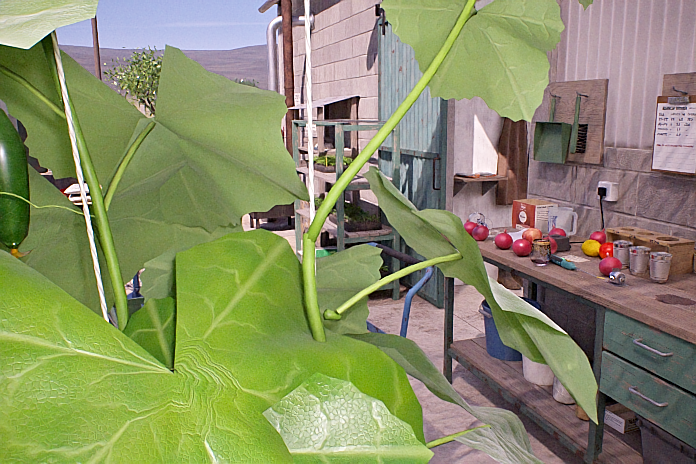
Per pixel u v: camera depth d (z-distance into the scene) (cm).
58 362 24.1
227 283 32.0
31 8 17.5
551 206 306.7
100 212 34.6
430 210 29.8
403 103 33.2
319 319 33.6
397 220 44.2
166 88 37.8
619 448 221.9
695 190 238.8
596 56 290.6
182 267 32.4
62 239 44.2
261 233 36.4
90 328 25.7
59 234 43.3
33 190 38.5
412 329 409.7
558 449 264.1
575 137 288.8
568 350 30.0
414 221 41.6
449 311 318.3
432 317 432.7
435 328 411.1
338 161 434.9
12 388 22.8
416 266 36.4
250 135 39.7
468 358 304.8
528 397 261.7
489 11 38.2
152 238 50.4
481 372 292.7
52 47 32.4
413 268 36.3
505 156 491.1
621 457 216.2
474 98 482.5
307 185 805.0
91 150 45.2
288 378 30.1
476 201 500.9
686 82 236.3
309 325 35.6
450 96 45.1
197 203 48.4
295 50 809.4
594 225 294.2
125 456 22.9
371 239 455.9
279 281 35.2
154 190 46.8
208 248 34.4
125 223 47.2
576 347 29.0
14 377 23.0
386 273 473.0
